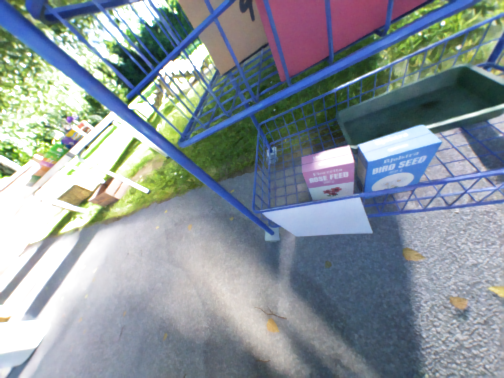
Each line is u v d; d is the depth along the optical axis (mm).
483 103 436
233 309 636
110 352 828
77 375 855
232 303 651
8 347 1093
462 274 403
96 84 185
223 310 653
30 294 1887
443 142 583
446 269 420
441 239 454
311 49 162
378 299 452
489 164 488
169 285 873
